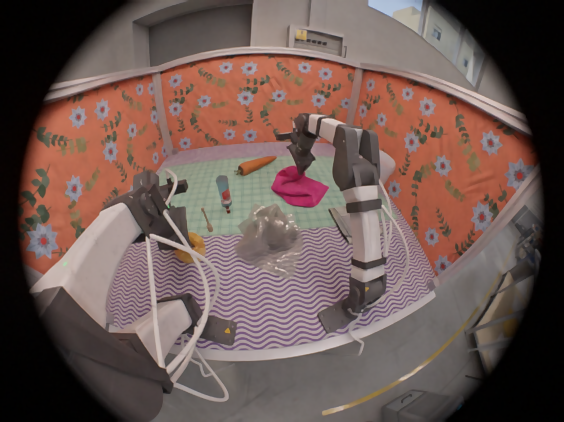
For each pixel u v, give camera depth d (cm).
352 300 32.8
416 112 46.6
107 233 11.1
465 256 29.6
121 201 15.1
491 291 90.6
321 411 56.6
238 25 64.7
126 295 35.1
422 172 52.5
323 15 49.5
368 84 71.2
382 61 75.8
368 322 37.3
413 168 57.4
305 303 42.1
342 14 48.7
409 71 36.9
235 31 68.8
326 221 62.7
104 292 7.8
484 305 81.8
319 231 59.5
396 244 56.3
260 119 95.4
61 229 16.9
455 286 117.0
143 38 42.9
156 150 80.0
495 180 18.2
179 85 67.0
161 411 36.4
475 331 56.8
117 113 37.8
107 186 41.0
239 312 39.3
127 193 18.6
